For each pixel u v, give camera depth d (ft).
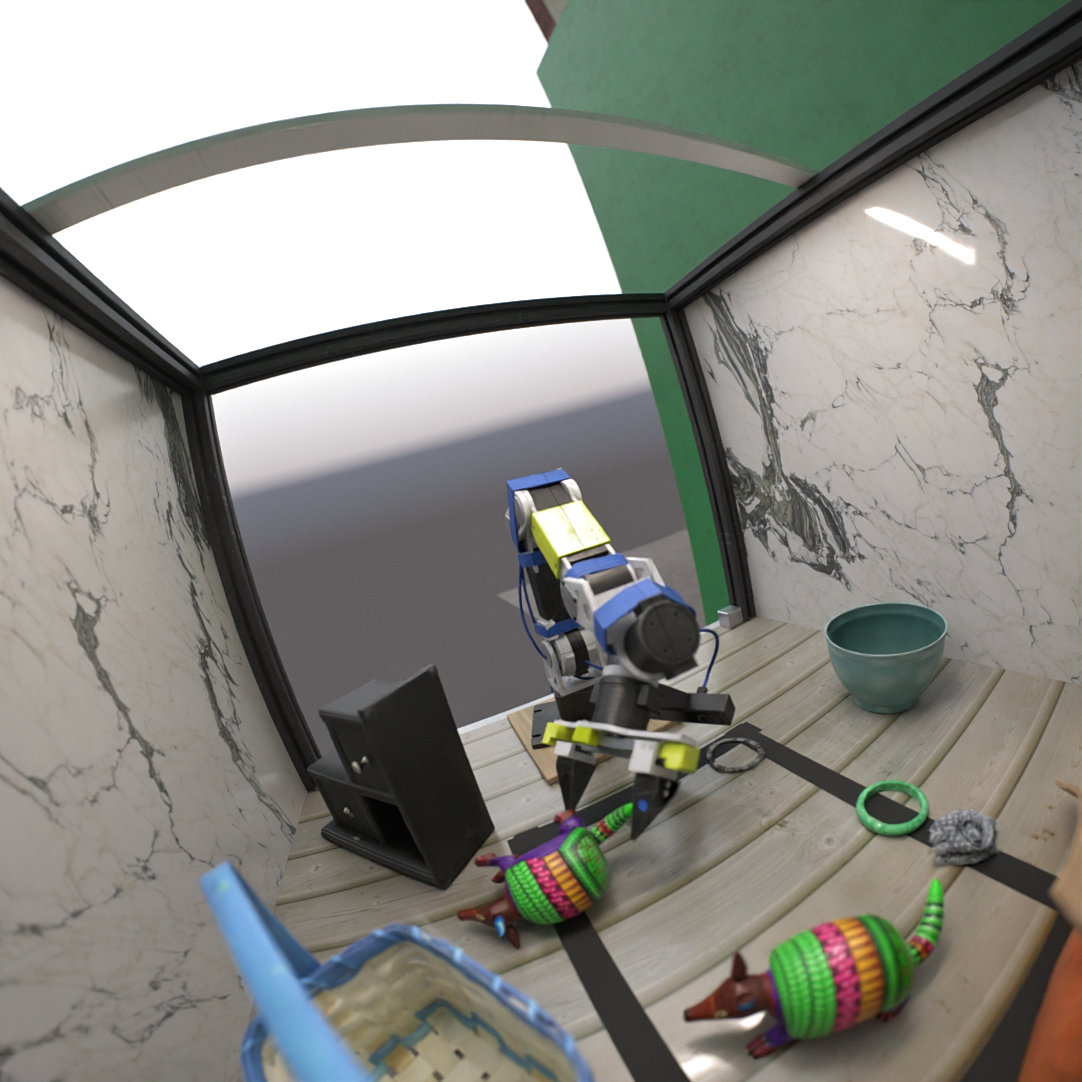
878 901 0.709
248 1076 0.336
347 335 2.012
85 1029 0.274
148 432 1.386
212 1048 0.483
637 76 3.263
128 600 1.060
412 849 1.364
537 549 1.989
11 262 0.541
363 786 1.354
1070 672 0.959
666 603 1.173
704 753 1.630
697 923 0.876
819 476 2.086
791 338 1.967
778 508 2.437
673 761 1.039
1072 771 0.670
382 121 0.835
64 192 0.550
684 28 2.457
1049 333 0.836
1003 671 1.248
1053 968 0.305
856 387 1.715
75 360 0.909
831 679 1.804
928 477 1.494
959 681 1.351
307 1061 0.215
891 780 1.046
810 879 0.876
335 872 1.335
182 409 1.750
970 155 0.800
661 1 2.433
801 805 1.162
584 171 4.819
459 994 0.667
